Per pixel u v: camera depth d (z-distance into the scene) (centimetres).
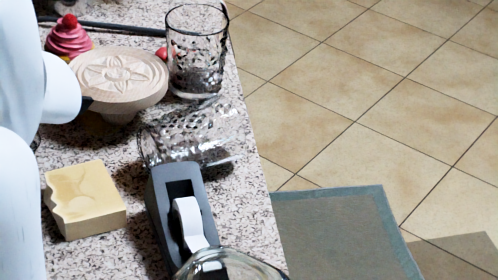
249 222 89.4
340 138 252.2
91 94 94.8
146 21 121.4
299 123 256.9
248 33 297.6
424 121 262.1
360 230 220.3
